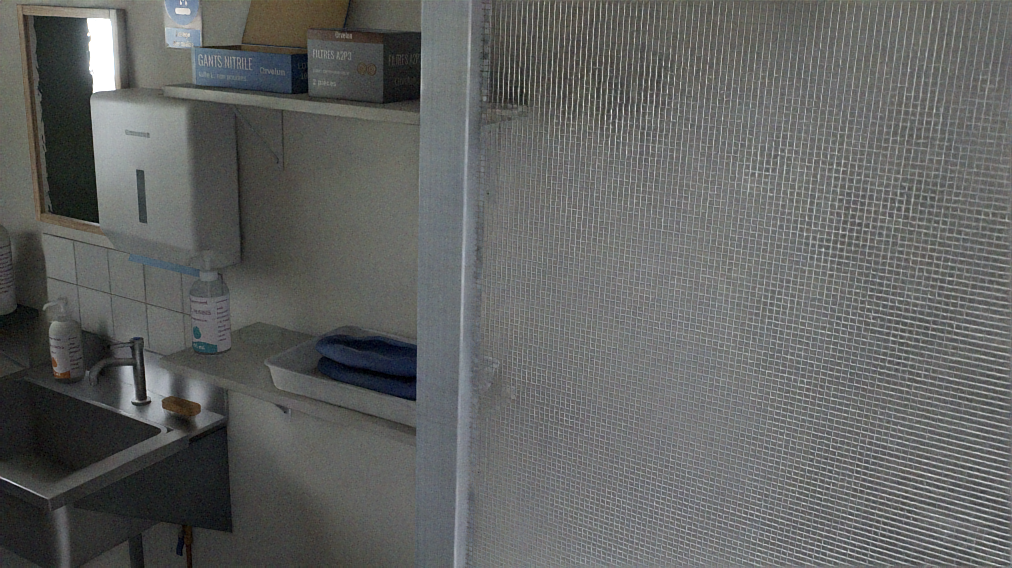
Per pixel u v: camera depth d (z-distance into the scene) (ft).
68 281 7.617
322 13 5.715
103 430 7.158
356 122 5.879
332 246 6.201
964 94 4.206
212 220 6.296
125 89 6.554
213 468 7.059
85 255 7.434
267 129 6.246
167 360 5.917
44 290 7.845
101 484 6.136
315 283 6.347
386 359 5.404
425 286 3.447
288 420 6.743
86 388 7.405
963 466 4.574
